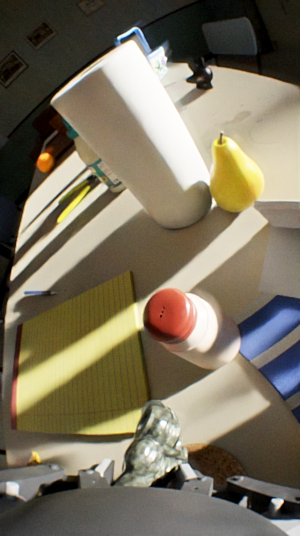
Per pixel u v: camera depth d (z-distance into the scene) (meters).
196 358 0.174
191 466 0.168
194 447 0.177
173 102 0.564
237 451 0.161
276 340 0.193
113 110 0.182
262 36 1.744
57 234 0.528
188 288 0.275
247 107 0.383
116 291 0.325
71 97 0.169
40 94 2.444
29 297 0.469
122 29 2.070
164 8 1.917
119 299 0.315
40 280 0.474
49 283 0.447
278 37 1.611
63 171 0.744
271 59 1.791
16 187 3.322
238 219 0.281
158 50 0.646
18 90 2.298
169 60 2.521
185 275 0.286
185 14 2.014
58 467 0.087
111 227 0.419
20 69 2.089
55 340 0.347
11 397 0.341
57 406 0.281
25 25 1.673
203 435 0.184
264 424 0.162
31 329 0.397
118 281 0.332
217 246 0.280
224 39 0.829
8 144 2.790
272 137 0.313
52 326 0.367
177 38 2.286
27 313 0.445
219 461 0.159
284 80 1.497
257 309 0.217
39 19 1.675
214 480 0.150
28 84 2.288
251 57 2.027
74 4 1.651
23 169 3.150
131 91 0.175
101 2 1.706
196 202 0.290
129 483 0.100
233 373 0.201
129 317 0.291
